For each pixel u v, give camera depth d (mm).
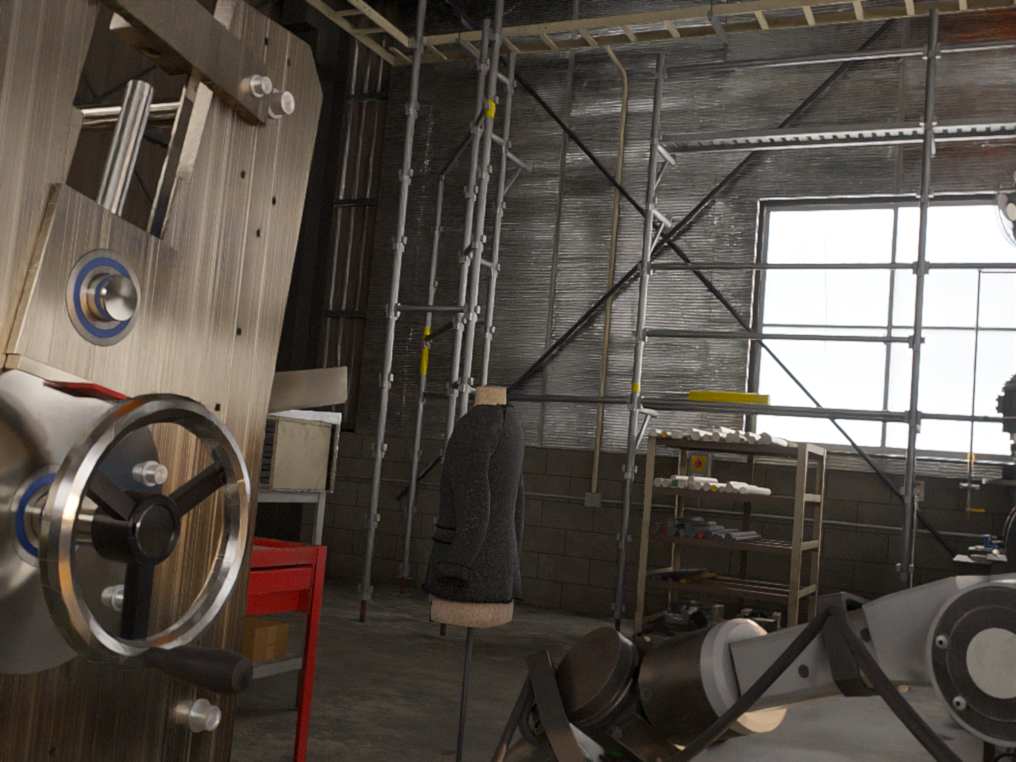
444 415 8471
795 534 5947
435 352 8572
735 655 532
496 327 8368
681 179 7867
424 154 8835
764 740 4250
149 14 725
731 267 6491
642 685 571
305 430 4044
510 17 8642
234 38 805
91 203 691
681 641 567
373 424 8739
